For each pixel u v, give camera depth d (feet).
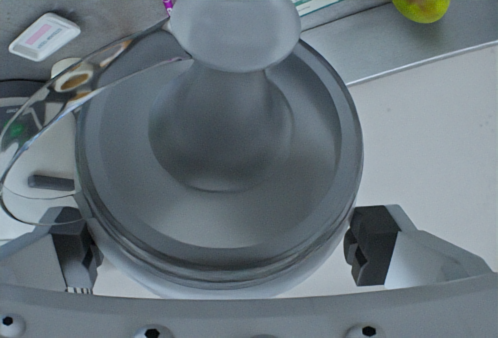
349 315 0.191
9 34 1.288
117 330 0.175
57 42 1.423
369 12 1.664
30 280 0.280
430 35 1.525
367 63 1.652
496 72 1.418
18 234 1.483
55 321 0.173
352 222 0.362
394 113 1.631
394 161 1.613
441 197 1.502
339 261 1.677
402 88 1.622
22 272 0.271
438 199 1.508
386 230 0.323
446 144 1.512
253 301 0.205
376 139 1.658
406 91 1.612
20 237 0.286
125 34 1.561
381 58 1.624
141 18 1.477
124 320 0.182
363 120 1.693
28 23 1.271
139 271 0.557
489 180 1.408
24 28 1.292
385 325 0.183
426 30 1.534
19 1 1.123
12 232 1.470
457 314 0.184
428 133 1.553
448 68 1.528
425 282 0.301
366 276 0.338
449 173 1.496
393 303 0.198
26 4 1.157
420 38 1.546
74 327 0.172
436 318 0.184
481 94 1.450
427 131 1.556
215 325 0.184
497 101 1.412
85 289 1.740
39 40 1.374
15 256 0.263
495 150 1.405
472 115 1.465
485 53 1.446
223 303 0.203
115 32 1.526
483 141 1.434
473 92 1.468
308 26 1.775
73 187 1.734
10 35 1.297
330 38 1.743
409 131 1.593
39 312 0.177
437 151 1.529
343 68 1.702
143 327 0.174
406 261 0.316
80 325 0.174
